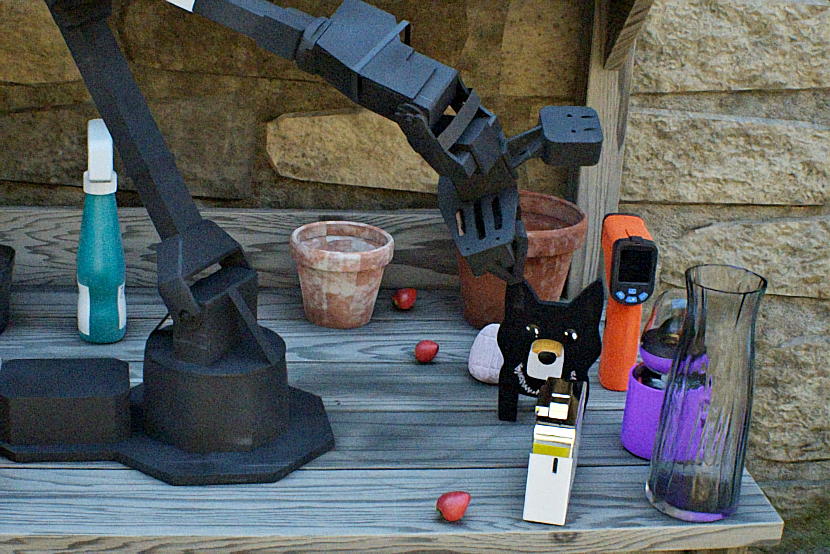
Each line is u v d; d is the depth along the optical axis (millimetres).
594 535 1133
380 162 1597
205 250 1196
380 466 1213
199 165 1571
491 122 1097
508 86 1592
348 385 1364
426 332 1500
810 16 1604
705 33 1594
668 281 1705
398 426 1287
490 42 1575
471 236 1107
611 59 1504
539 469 1117
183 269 1165
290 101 1570
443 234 1597
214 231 1216
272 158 1578
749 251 1701
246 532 1095
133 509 1115
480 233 1143
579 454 1255
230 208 1567
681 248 1690
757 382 1778
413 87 1057
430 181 1615
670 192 1660
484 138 1085
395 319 1531
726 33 1597
